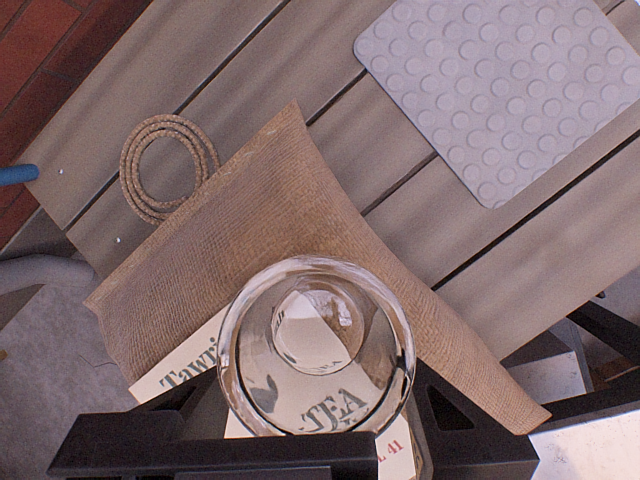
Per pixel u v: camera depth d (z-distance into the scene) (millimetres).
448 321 295
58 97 592
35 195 488
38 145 477
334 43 404
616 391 441
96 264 488
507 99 382
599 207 386
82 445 94
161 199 461
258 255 272
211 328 261
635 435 405
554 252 399
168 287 307
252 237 283
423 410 120
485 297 417
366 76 404
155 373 272
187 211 360
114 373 1193
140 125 443
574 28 363
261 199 301
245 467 87
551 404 461
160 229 368
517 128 384
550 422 431
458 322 319
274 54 416
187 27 427
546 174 390
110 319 366
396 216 420
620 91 364
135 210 460
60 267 945
